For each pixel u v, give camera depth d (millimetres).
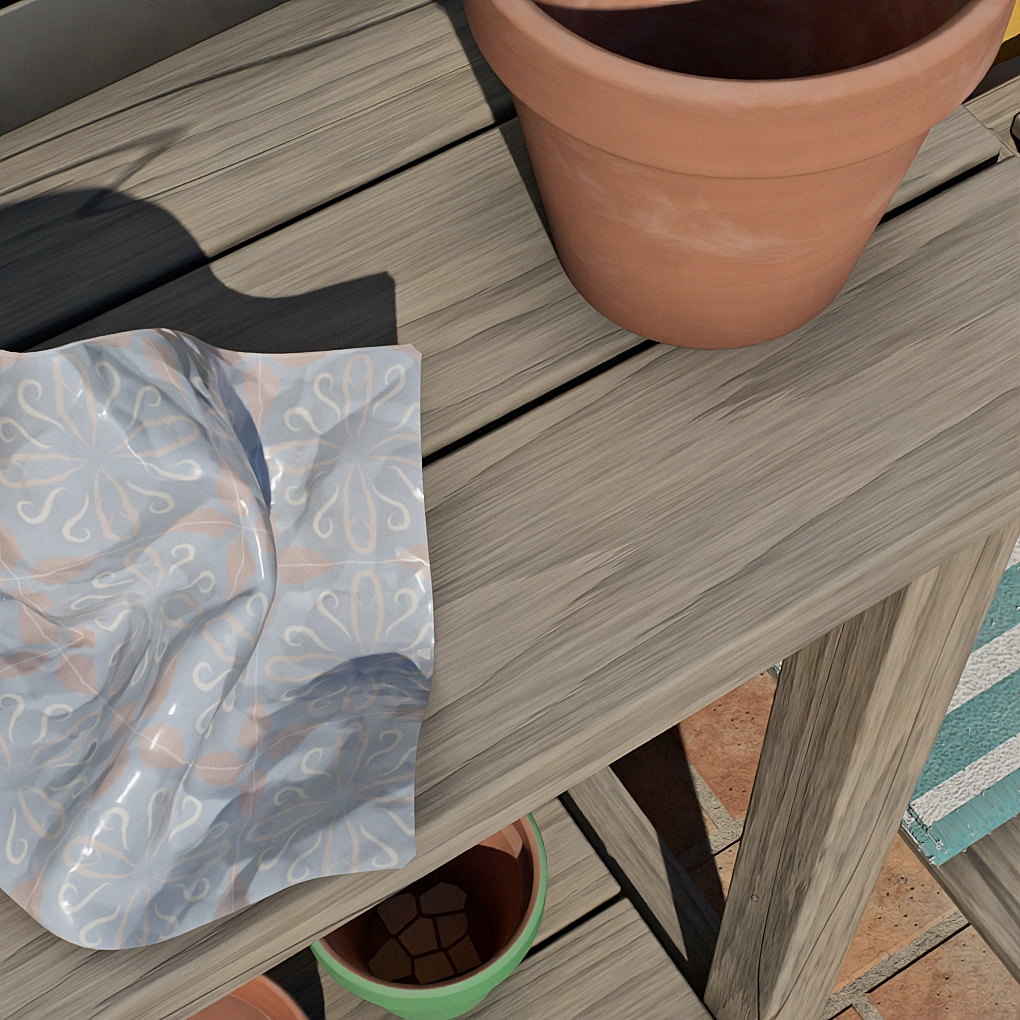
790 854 842
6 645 478
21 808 443
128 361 431
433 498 505
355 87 590
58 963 436
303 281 547
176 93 589
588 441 514
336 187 568
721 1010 1072
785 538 496
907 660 666
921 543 499
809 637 504
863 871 869
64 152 576
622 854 1170
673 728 1404
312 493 484
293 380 491
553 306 541
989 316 536
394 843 414
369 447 479
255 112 584
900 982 1297
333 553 483
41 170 572
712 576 490
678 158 432
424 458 518
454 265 549
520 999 1093
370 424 479
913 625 641
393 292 544
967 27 424
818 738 747
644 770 1386
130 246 555
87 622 474
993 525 522
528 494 505
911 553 501
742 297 501
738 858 911
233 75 593
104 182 569
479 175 569
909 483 505
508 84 450
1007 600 1080
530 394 526
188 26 590
